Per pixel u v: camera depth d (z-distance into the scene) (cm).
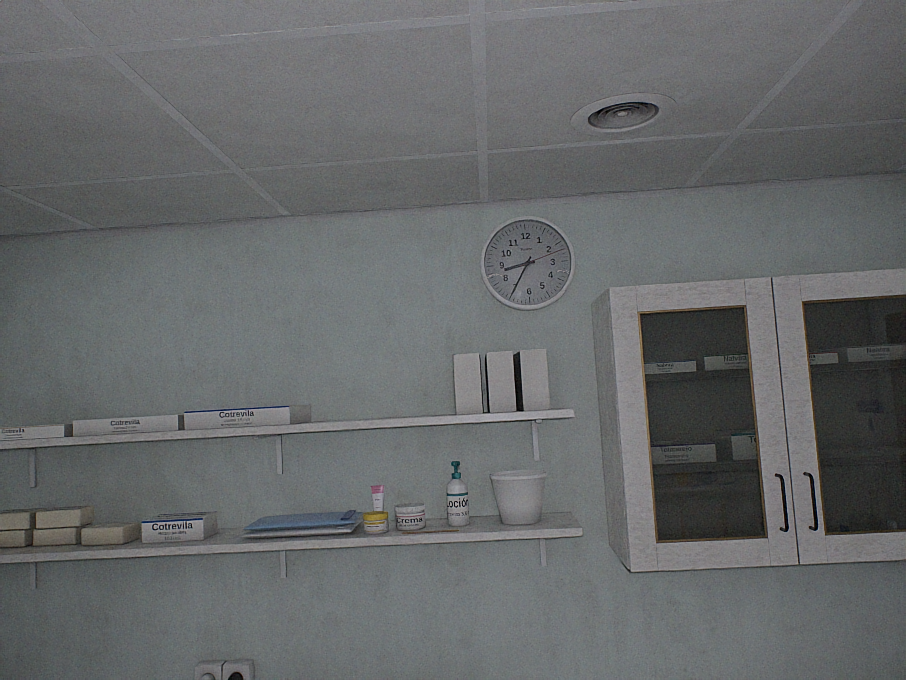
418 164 176.7
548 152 173.4
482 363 210.0
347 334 213.0
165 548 184.7
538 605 203.4
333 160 170.3
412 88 133.9
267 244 216.7
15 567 213.2
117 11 103.1
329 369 212.5
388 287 213.5
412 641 204.6
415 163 175.8
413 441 209.3
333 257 215.2
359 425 184.3
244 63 120.6
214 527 200.6
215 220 216.2
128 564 211.2
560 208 212.4
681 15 113.2
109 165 165.1
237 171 173.8
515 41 118.4
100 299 218.4
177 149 157.6
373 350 212.2
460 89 135.5
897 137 177.0
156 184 180.4
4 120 137.6
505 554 205.1
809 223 207.7
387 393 210.9
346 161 171.2
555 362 208.7
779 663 198.3
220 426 189.0
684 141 171.1
